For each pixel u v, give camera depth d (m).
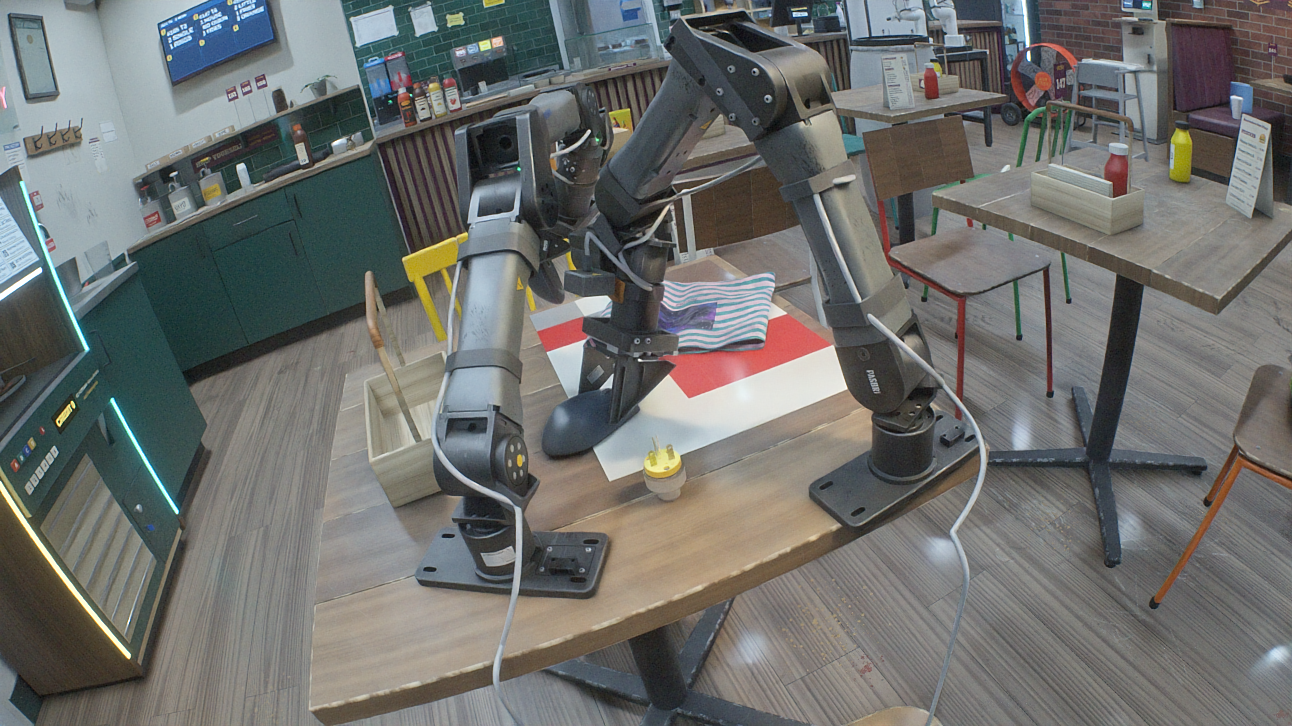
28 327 1.439
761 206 1.600
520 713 1.216
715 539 0.576
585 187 0.876
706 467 0.670
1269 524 1.035
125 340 1.929
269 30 3.084
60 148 2.210
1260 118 2.732
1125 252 0.889
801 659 1.215
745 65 0.472
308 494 2.076
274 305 3.290
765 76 0.464
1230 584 0.965
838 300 0.536
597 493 0.667
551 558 0.567
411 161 3.842
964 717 0.985
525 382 0.907
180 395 2.298
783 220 1.649
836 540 0.563
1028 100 4.759
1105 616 1.055
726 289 1.028
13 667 1.114
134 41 2.814
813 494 0.587
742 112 0.496
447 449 0.535
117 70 2.836
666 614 0.529
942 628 1.183
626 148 0.643
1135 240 0.920
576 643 0.511
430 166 3.915
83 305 1.653
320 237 3.251
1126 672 0.922
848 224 0.504
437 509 0.689
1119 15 4.046
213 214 2.961
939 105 2.184
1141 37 3.700
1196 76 2.974
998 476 1.524
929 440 0.553
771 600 1.375
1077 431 1.575
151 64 2.923
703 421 0.741
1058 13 4.689
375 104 5.366
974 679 1.051
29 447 1.123
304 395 2.801
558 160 0.891
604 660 1.315
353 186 3.213
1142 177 1.195
